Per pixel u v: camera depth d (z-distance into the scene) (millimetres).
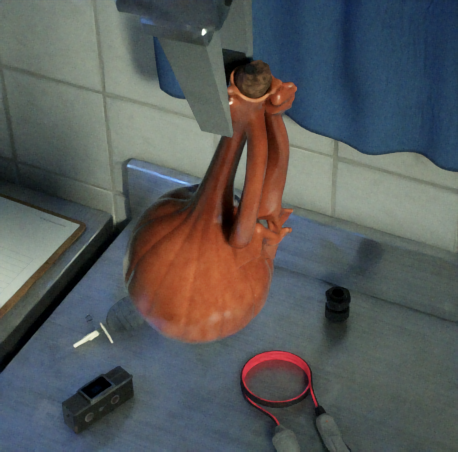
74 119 1511
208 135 1422
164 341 1378
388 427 1276
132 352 1366
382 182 1344
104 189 1567
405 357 1353
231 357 1357
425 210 1340
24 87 1518
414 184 1325
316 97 1193
